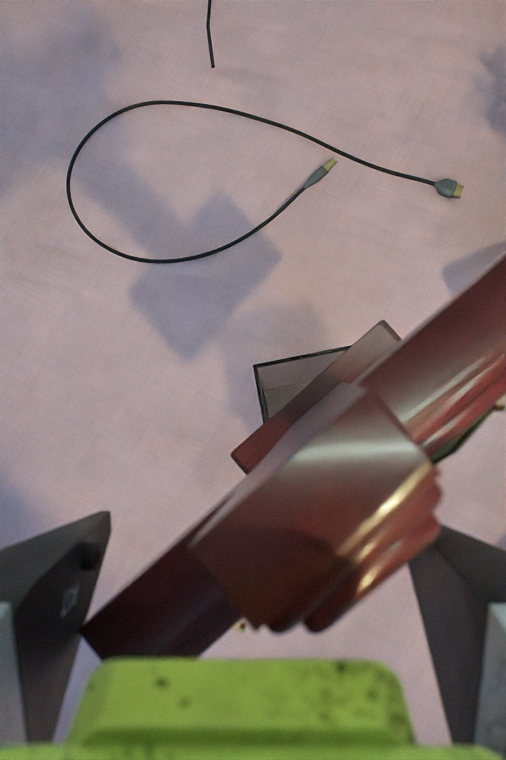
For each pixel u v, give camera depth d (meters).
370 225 0.558
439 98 0.582
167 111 0.602
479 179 0.560
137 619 0.135
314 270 0.553
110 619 0.135
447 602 0.122
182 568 0.134
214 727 0.062
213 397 0.533
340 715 0.064
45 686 0.116
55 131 0.607
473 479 0.500
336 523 0.083
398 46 0.598
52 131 0.607
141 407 0.536
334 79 0.596
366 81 0.592
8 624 0.100
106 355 0.550
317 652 0.480
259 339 0.542
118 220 0.580
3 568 0.117
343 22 0.609
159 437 0.528
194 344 0.546
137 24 0.628
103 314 0.559
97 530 0.150
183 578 0.134
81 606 0.138
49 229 0.583
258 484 0.085
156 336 0.550
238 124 0.593
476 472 0.501
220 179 0.581
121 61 0.619
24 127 0.610
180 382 0.538
